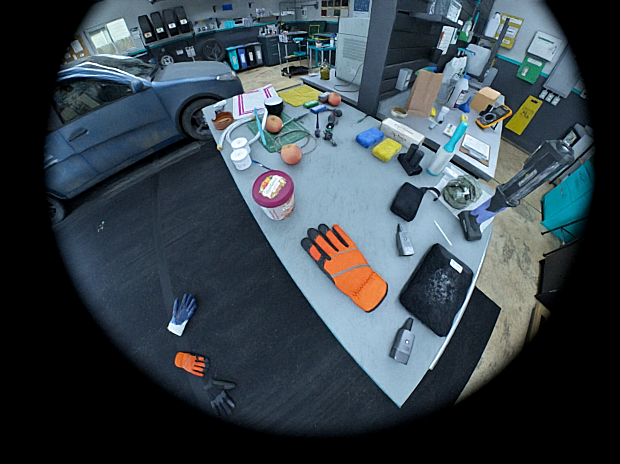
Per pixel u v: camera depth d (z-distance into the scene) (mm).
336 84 1158
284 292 973
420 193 481
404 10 550
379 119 895
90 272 828
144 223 1235
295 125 797
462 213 428
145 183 1570
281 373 647
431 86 732
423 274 326
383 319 290
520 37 1449
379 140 702
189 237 1195
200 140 2129
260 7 3937
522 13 1281
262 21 4222
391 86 835
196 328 763
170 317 776
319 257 376
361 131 771
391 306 307
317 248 394
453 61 1146
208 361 639
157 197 1449
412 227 440
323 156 648
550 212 1090
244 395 544
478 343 655
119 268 921
